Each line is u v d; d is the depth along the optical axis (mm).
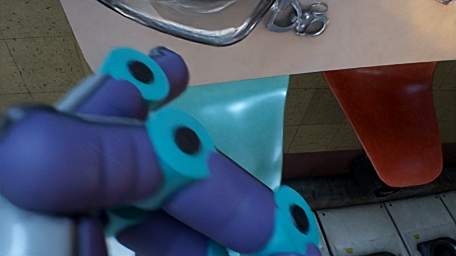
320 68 461
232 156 760
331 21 396
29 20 1005
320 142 1910
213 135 797
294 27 383
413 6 389
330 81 787
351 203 2232
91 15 341
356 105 802
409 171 730
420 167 740
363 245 2029
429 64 855
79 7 330
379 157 719
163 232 54
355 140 1955
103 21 350
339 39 421
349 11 386
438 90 1665
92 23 349
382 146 748
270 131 770
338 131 1842
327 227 2101
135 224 53
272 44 413
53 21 1028
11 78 1185
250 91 833
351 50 441
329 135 1862
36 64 1156
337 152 2041
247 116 817
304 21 377
